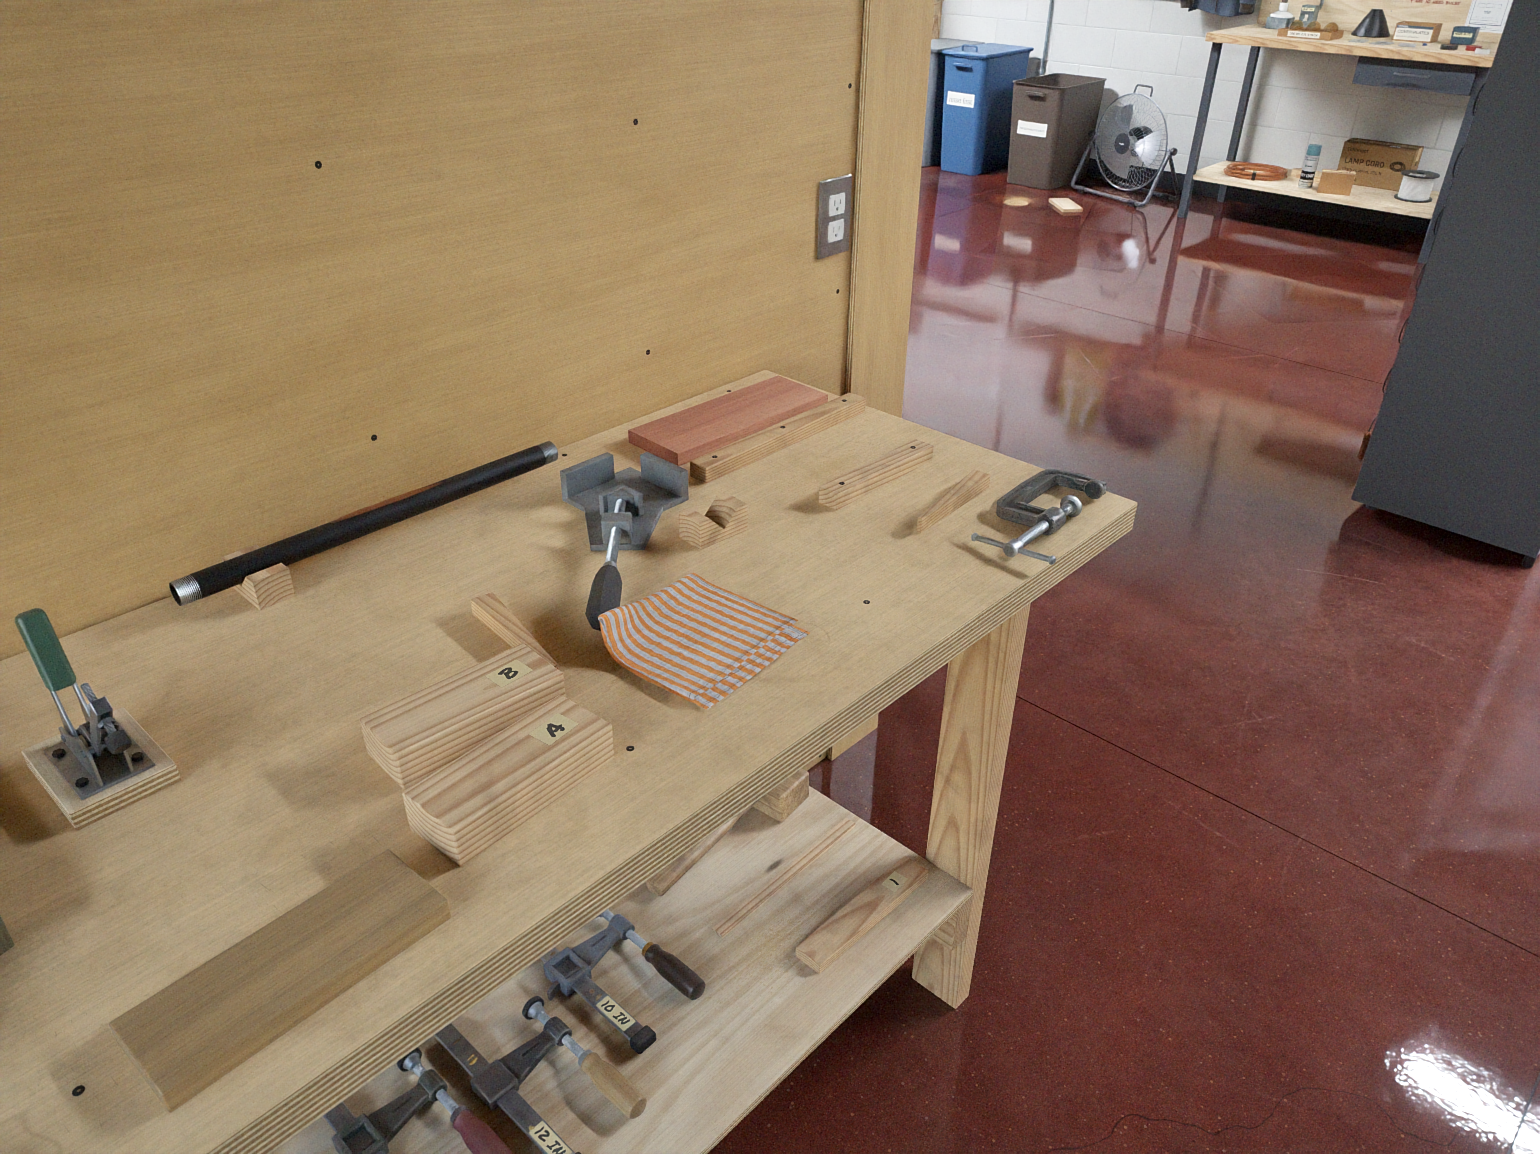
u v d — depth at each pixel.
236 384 1.128
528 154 1.274
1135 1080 1.696
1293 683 2.543
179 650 1.075
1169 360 4.261
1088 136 6.682
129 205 0.999
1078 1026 1.775
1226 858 2.084
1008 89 6.812
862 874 1.676
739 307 1.620
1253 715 2.443
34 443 1.015
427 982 0.755
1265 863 2.074
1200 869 2.060
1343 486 3.379
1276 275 5.198
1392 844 2.119
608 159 1.357
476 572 1.201
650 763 0.944
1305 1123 1.641
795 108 1.555
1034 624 2.735
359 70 1.102
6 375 0.979
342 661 1.062
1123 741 2.365
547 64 1.250
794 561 1.226
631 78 1.338
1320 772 2.289
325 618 1.124
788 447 1.473
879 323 1.863
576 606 1.146
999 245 5.592
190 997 0.721
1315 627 2.736
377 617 1.126
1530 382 2.815
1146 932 1.935
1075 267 5.283
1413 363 2.983
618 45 1.308
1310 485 3.383
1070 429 3.715
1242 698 2.494
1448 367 2.929
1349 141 5.732
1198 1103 1.666
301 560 1.218
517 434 1.411
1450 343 2.905
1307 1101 1.671
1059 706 2.464
